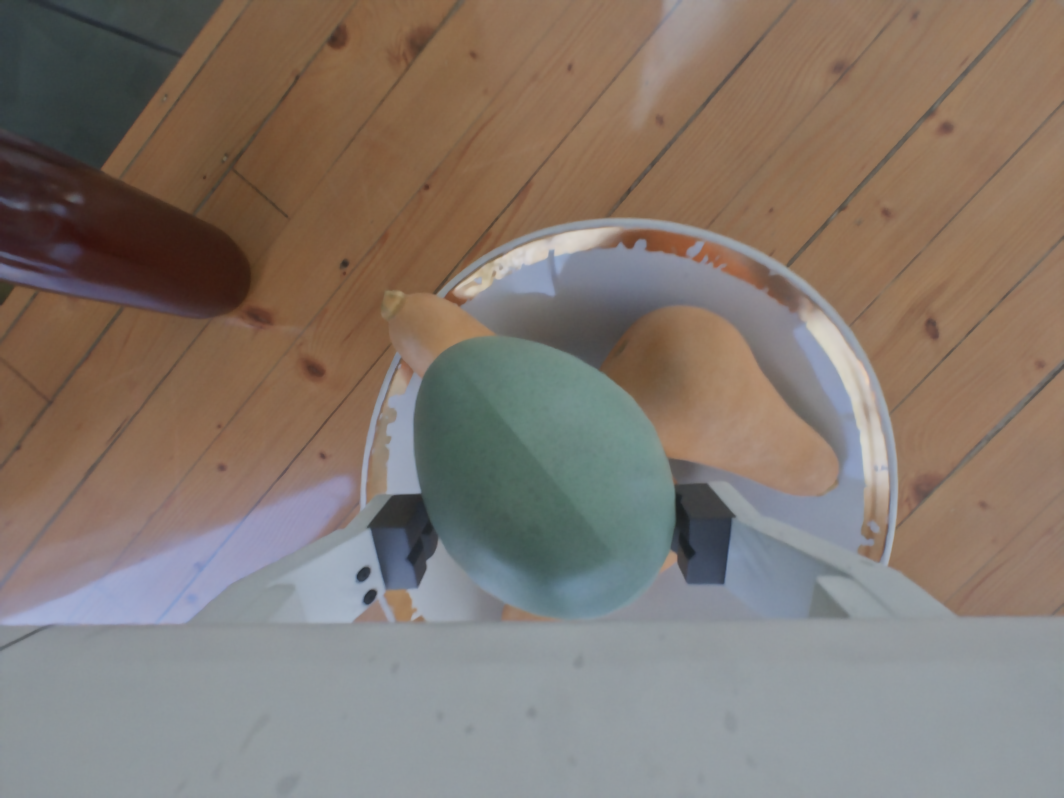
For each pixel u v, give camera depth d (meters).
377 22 0.219
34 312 0.241
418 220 0.223
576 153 0.216
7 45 1.062
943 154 0.205
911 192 0.206
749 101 0.209
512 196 0.219
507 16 0.214
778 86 0.208
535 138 0.217
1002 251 0.205
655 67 0.211
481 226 0.221
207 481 0.239
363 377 0.230
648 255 0.157
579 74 0.214
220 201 0.230
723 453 0.139
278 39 0.223
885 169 0.207
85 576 0.248
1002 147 0.203
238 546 0.240
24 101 1.067
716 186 0.212
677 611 0.189
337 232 0.226
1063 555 0.211
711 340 0.125
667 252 0.155
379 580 0.079
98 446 0.243
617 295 0.174
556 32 0.213
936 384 0.211
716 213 0.213
